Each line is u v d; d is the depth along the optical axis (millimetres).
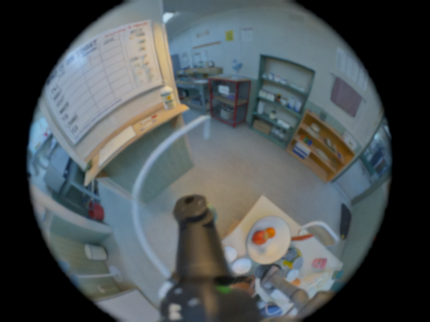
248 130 2081
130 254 789
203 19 742
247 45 968
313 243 296
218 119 2285
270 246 364
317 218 876
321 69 428
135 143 749
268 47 782
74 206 675
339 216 700
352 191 800
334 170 926
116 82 353
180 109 668
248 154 1693
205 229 124
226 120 2222
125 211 1183
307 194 1146
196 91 2824
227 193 1329
